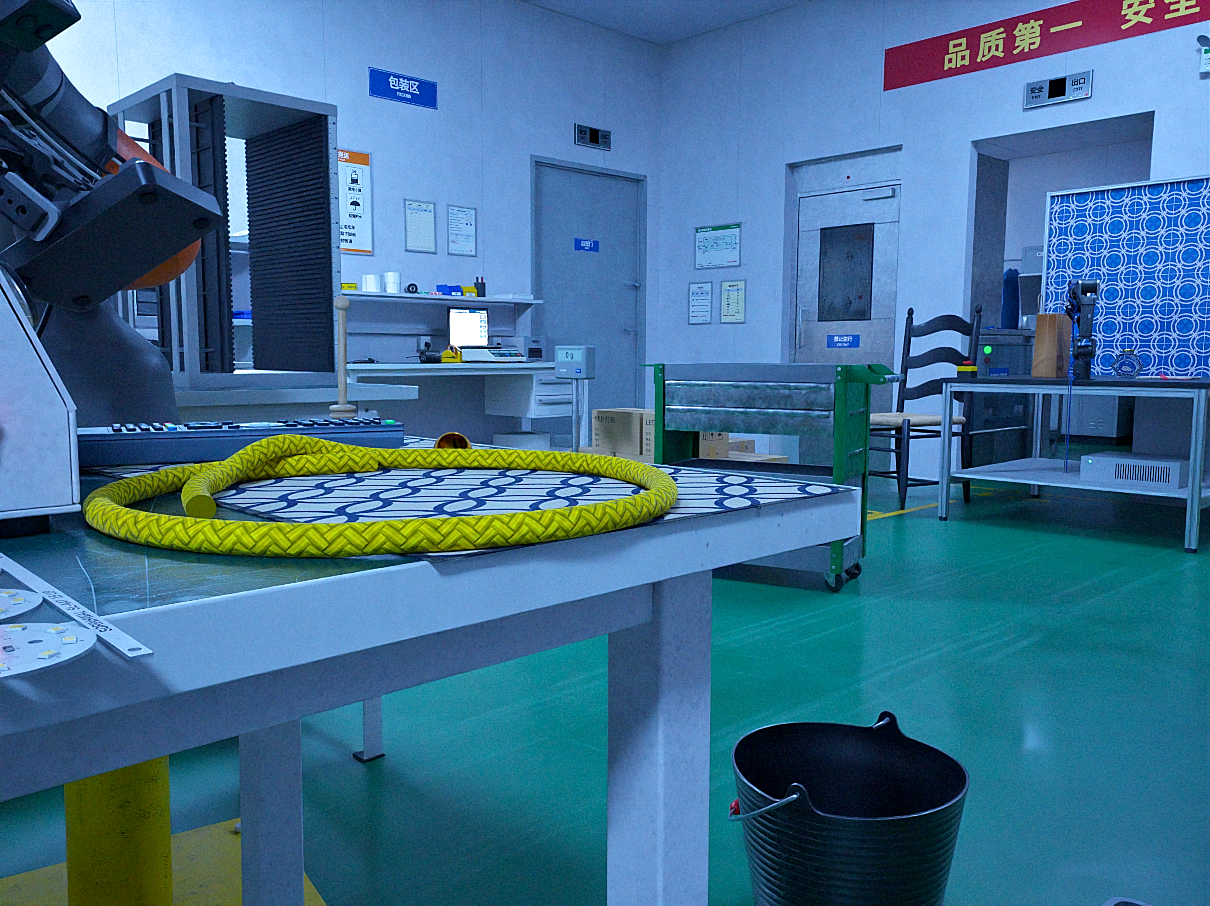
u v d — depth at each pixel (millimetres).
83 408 1237
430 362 5947
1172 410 5377
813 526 483
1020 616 3114
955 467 6270
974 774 1949
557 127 7118
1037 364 4888
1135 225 5235
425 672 399
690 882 520
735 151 7341
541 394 6192
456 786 1880
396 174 6236
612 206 7626
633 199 7778
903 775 1544
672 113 7755
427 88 6342
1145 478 4433
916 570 3757
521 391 6232
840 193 6845
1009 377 4853
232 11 5464
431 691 2400
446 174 6493
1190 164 5248
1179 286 5111
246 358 5652
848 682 2479
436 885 1536
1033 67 5781
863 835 1281
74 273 615
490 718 2225
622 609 477
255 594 287
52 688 251
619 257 7719
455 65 6481
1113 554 4084
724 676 2518
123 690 263
